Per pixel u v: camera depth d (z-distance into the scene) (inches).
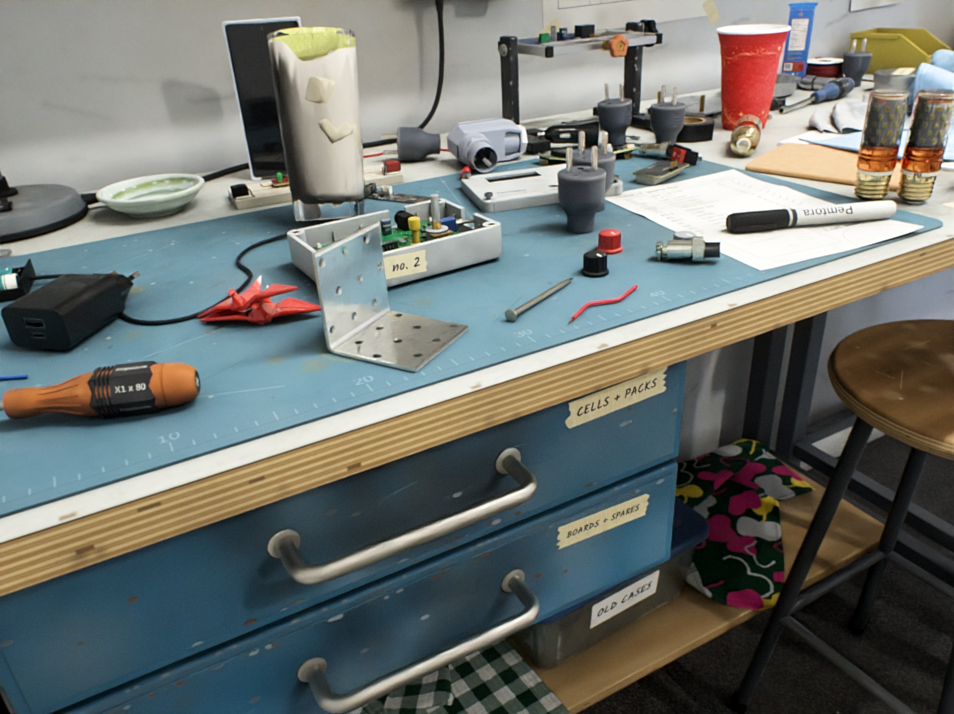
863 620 51.46
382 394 15.41
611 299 18.69
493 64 39.26
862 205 22.69
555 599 21.38
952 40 55.84
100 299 18.58
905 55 45.71
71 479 13.36
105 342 18.33
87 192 31.71
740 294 19.02
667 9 42.92
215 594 15.82
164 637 15.64
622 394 19.35
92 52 30.73
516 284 20.17
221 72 33.29
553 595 21.26
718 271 20.22
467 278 20.73
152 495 13.11
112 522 12.95
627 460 20.51
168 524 13.47
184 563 15.18
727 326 18.66
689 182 27.83
